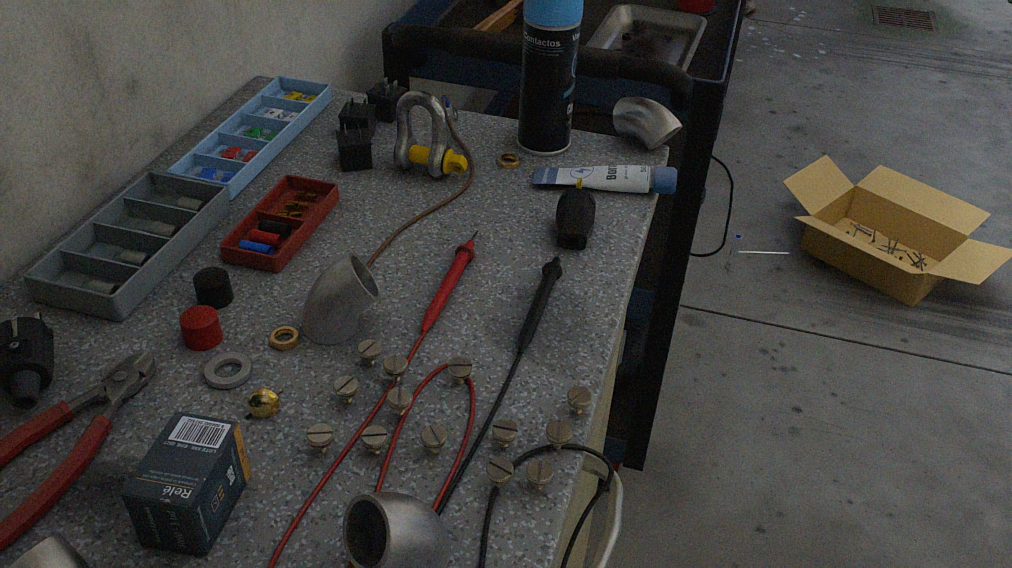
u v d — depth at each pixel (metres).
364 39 1.157
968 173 2.520
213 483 0.445
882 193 2.214
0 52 0.583
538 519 0.477
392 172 0.759
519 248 0.676
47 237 0.661
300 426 0.525
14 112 0.605
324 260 0.656
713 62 1.167
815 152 2.587
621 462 1.448
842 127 2.719
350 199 0.723
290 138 0.791
